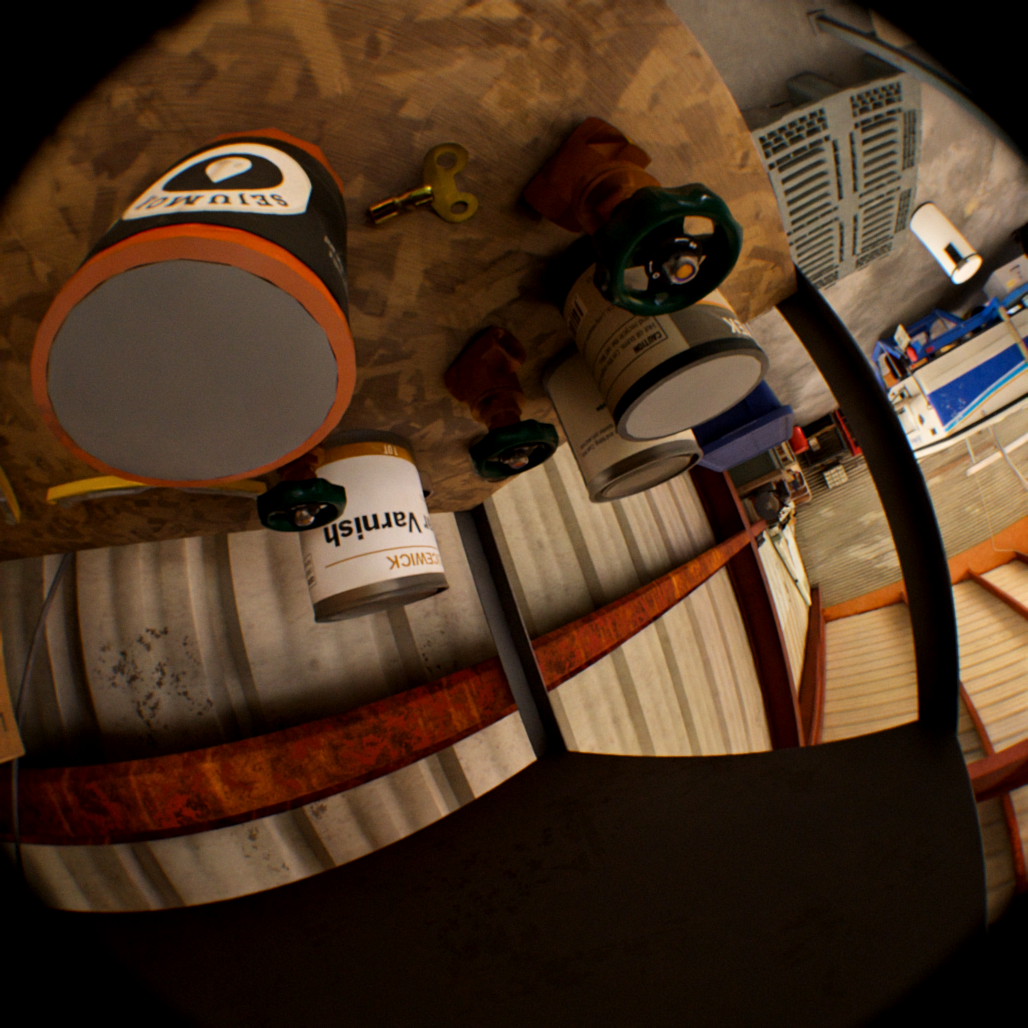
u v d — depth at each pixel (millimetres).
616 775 329
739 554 1925
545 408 304
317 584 212
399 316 154
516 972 92
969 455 2776
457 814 325
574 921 134
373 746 336
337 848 360
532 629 830
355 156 66
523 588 851
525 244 133
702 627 1429
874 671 2914
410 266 126
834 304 1519
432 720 397
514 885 186
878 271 1126
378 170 76
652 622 1135
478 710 443
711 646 1445
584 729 798
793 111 291
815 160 440
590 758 393
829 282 1097
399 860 237
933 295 1273
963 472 2946
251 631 437
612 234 68
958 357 1137
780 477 2101
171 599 357
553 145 83
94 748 172
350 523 216
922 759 106
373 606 256
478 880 199
